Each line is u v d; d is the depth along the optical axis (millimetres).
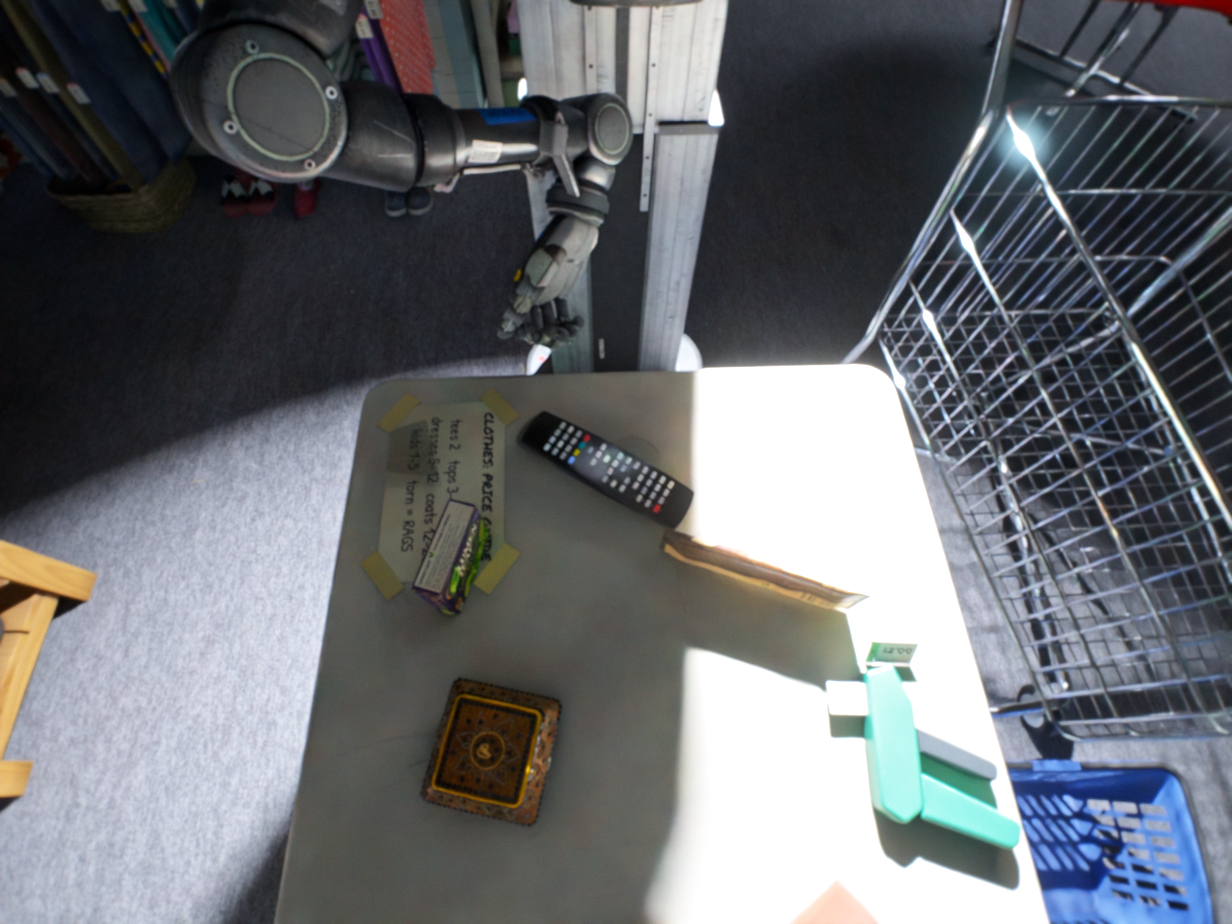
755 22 2335
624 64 665
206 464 1434
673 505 577
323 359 1577
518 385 659
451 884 451
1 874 1047
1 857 1060
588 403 649
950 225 1817
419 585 484
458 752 455
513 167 541
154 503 1387
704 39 646
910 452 624
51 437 1467
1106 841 1034
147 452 1449
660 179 805
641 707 510
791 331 1624
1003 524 1370
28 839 1076
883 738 476
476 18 1734
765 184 1895
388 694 513
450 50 1703
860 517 590
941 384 1548
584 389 657
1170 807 930
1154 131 2043
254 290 1687
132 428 1480
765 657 529
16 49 1258
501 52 1947
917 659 528
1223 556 499
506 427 635
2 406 1509
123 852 1070
